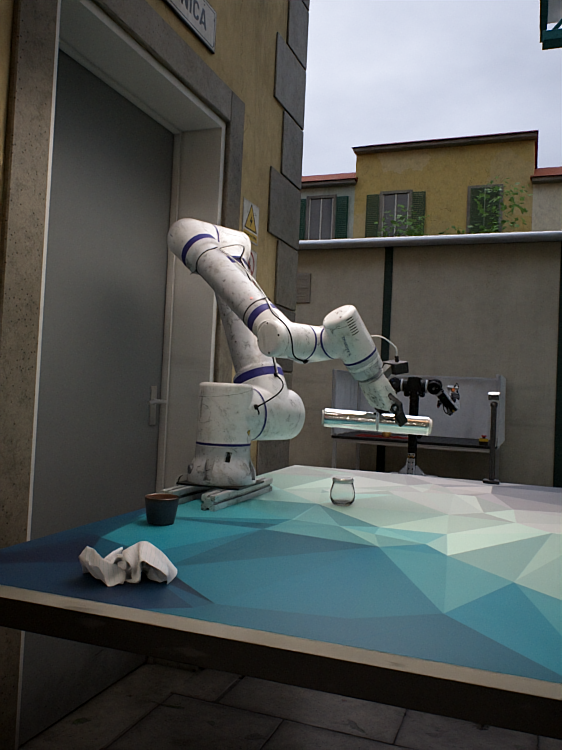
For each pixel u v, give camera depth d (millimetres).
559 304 5979
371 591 1072
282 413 1985
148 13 2053
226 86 2575
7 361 1550
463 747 2077
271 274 3129
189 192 2635
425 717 2260
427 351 6385
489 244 6228
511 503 2064
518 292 6118
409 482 2456
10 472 1570
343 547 1370
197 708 2249
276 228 3137
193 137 2640
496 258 6200
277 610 958
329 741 2076
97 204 2215
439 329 6355
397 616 956
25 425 1612
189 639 920
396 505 1926
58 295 2048
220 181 2598
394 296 6522
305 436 6780
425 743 2090
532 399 6034
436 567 1243
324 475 2547
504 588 1124
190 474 1873
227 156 2619
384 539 1464
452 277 6334
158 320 2597
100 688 2318
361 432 6332
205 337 2581
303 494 2052
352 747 2047
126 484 2427
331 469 2758
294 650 859
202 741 2041
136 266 2442
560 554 1397
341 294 6713
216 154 2600
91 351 2210
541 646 865
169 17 2207
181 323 2621
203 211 2609
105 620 966
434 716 2270
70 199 2086
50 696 2073
